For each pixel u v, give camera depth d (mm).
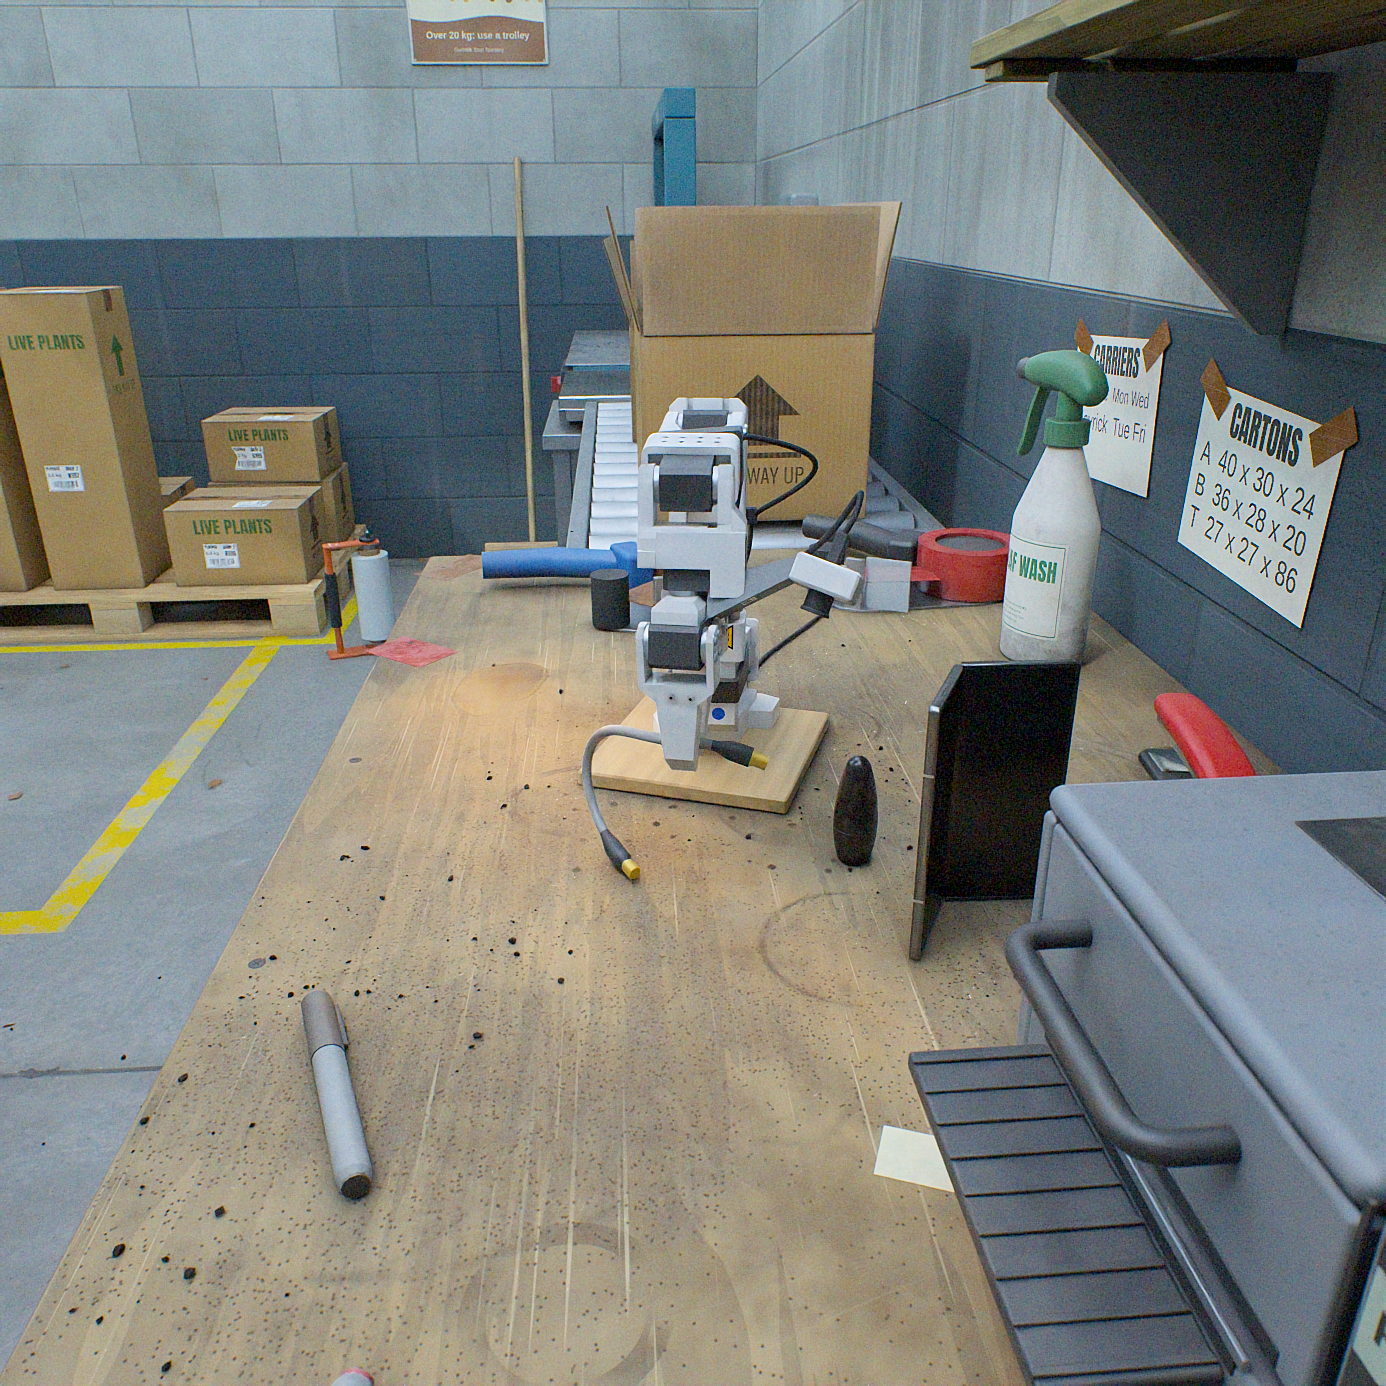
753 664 907
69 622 3672
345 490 4026
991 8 1462
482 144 3808
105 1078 1737
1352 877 374
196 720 2958
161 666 3312
